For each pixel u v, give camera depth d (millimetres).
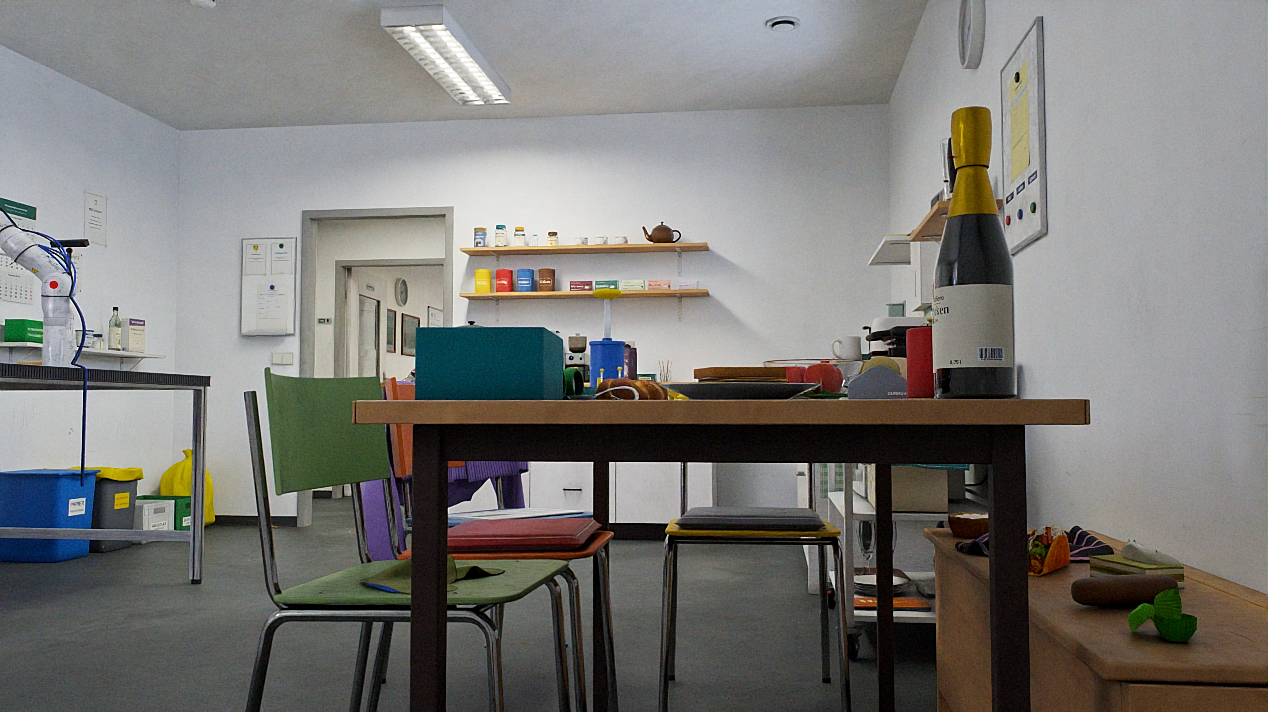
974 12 3467
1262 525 1542
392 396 2057
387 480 2075
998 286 1120
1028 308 2921
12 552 5028
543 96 6117
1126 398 2125
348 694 2663
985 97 3476
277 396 1711
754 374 1198
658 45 5269
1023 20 2954
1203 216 1743
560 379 1354
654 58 5462
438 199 6600
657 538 5887
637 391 1447
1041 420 1073
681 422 1121
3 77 5273
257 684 1578
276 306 6689
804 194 6300
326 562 5017
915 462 1145
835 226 6266
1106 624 1296
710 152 6389
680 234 6301
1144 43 2009
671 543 2421
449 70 5494
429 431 1211
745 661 3015
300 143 6741
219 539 5932
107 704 2573
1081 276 2424
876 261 5156
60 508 5022
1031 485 2902
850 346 3361
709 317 6336
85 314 5893
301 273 6681
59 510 5018
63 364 3585
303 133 6742
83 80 5819
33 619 3634
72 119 5794
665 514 5828
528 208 6520
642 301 6395
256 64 5553
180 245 6813
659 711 2362
